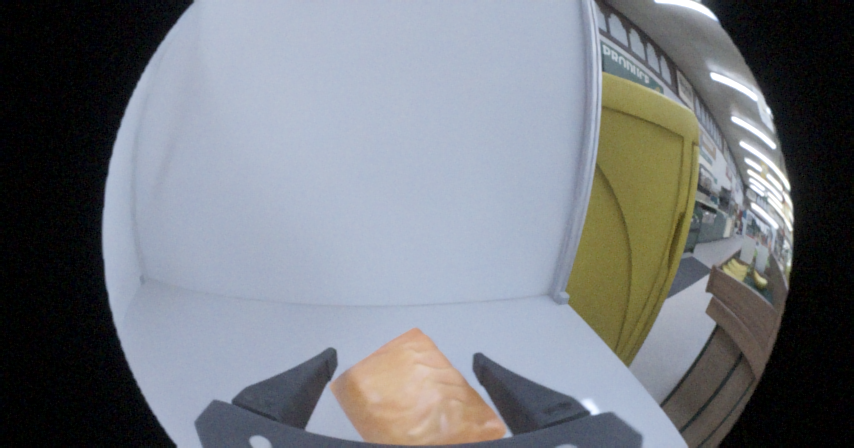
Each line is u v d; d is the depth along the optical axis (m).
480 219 0.398
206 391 0.151
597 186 0.785
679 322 1.400
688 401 0.440
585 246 0.858
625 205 0.753
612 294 0.873
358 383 0.105
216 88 0.218
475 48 0.302
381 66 0.288
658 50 2.416
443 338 0.360
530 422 0.063
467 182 0.373
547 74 0.336
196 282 0.313
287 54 0.243
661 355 1.112
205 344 0.222
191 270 0.302
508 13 0.285
